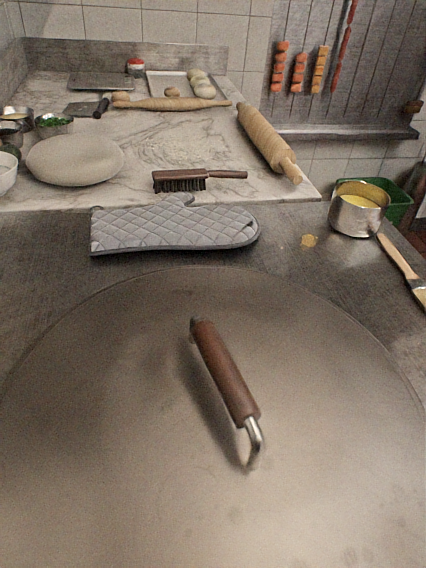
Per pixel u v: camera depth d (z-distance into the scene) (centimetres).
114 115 112.5
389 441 38.8
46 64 141.1
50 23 135.6
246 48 154.4
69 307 54.0
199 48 148.6
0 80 108.7
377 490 35.0
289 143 185.0
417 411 42.4
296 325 49.3
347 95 175.7
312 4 149.1
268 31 152.0
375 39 162.5
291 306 52.4
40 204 73.4
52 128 91.8
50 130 92.1
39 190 77.3
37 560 29.5
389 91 178.7
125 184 81.8
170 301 51.0
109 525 31.0
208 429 37.2
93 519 31.3
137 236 63.6
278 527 31.6
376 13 156.1
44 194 76.3
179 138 102.9
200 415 38.2
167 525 31.1
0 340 48.8
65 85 130.7
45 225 68.4
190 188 81.2
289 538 31.2
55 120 96.6
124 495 32.5
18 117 99.2
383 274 65.2
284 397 40.7
